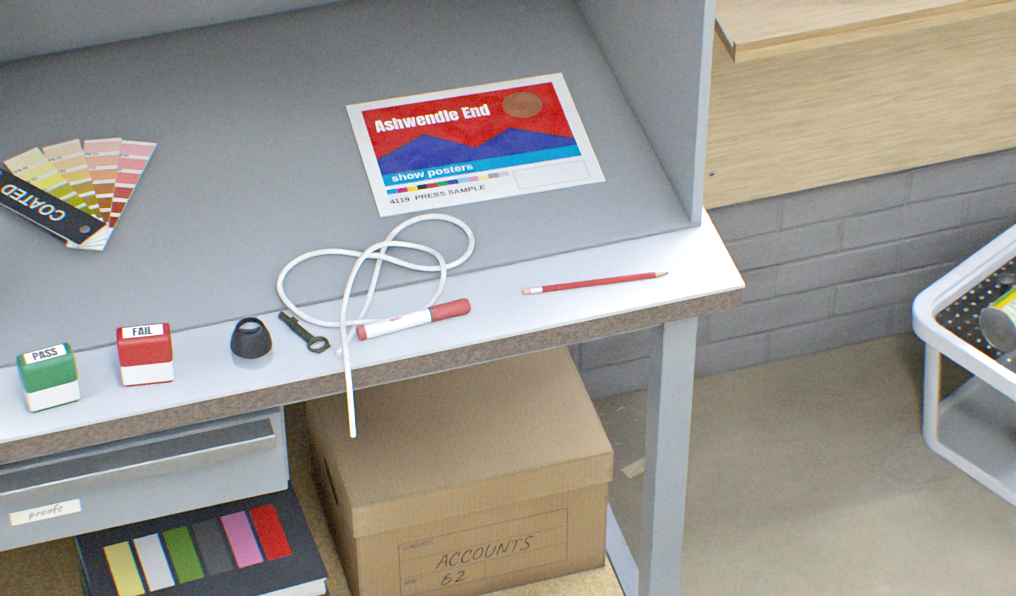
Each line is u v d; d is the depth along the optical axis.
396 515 3.486
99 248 3.136
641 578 3.548
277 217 3.186
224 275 3.113
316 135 3.296
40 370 2.919
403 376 3.052
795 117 3.887
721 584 3.959
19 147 3.279
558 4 3.490
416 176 3.237
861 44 3.827
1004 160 4.135
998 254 4.107
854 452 4.153
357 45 3.426
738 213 4.042
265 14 3.471
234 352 3.003
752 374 4.277
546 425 3.560
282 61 3.402
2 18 3.354
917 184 4.115
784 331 4.255
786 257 4.139
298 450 3.854
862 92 3.892
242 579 3.520
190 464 3.060
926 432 4.148
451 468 3.502
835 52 3.822
